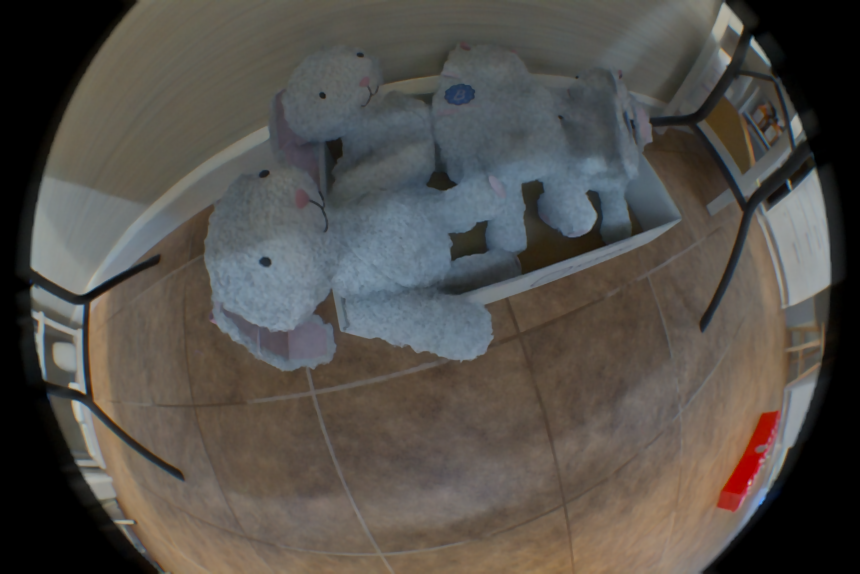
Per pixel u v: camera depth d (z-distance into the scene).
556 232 0.400
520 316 0.360
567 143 0.341
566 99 0.333
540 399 0.320
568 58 0.363
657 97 0.450
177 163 0.302
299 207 0.135
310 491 0.268
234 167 0.400
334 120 0.217
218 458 0.268
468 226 0.361
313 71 0.177
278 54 0.240
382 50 0.310
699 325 0.334
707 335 0.325
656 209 0.351
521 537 0.234
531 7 0.242
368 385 0.331
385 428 0.311
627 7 0.172
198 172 0.355
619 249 0.320
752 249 0.404
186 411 0.292
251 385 0.324
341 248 0.205
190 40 0.111
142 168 0.237
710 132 0.316
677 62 0.270
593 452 0.282
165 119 0.201
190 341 0.342
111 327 0.332
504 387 0.328
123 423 0.224
